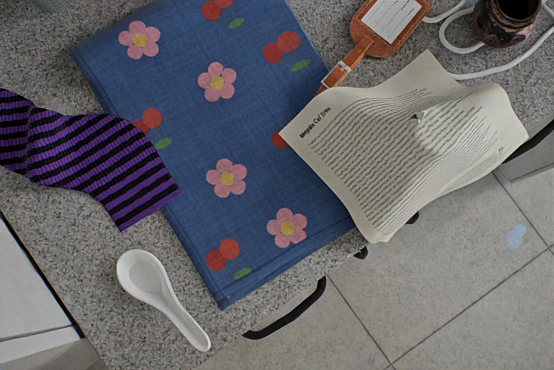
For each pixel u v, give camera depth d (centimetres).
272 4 89.9
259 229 86.8
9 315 67.7
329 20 90.4
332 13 90.5
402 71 89.6
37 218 86.8
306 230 86.8
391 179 83.4
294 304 173.5
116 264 86.4
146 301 84.5
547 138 143.7
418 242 175.9
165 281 85.1
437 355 172.9
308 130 87.8
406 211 85.2
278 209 87.1
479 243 176.2
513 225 176.9
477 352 173.2
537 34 90.8
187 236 86.4
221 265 86.1
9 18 89.5
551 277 175.6
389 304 174.0
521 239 176.5
